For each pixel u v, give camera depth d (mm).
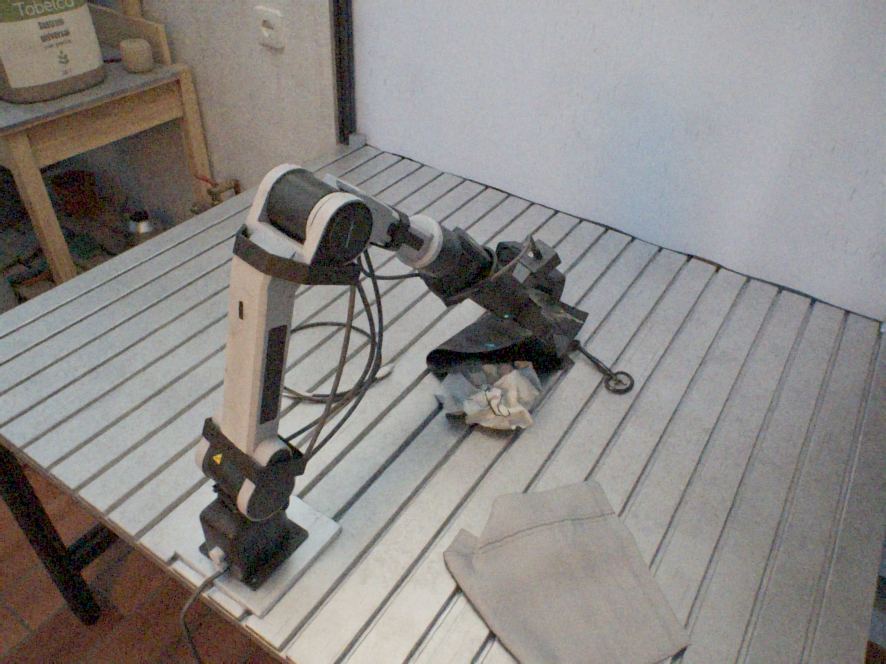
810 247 1186
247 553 712
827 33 1003
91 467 855
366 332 1078
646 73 1183
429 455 897
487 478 873
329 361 1029
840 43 1000
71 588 1392
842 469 914
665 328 1133
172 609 1528
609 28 1175
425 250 715
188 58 1832
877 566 801
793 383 1043
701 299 1224
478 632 715
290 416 939
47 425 905
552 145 1354
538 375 1028
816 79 1041
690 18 1095
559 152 1354
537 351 1013
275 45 1615
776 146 1125
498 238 1328
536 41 1261
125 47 1700
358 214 571
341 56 1498
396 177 1506
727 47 1087
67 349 1021
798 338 1150
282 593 732
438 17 1344
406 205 1411
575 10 1189
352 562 772
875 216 1096
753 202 1195
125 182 2369
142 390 963
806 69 1043
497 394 934
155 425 914
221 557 712
